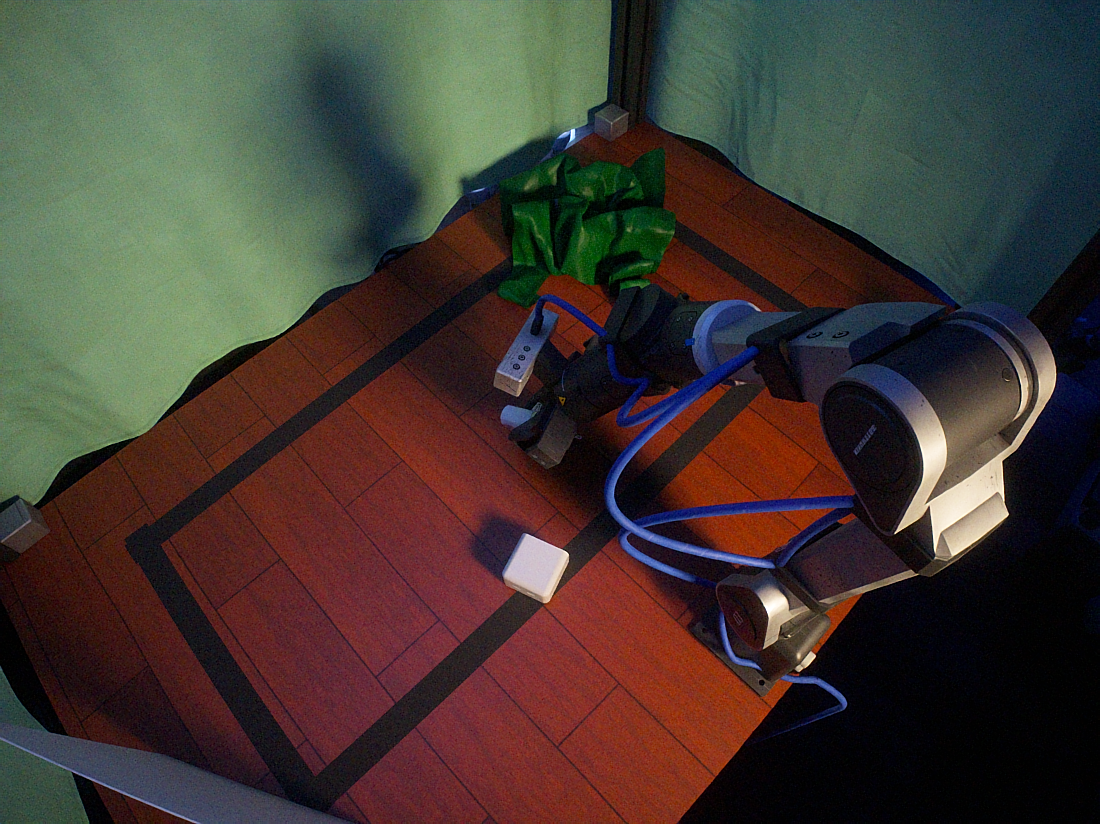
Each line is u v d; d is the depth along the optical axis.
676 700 0.619
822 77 0.804
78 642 0.653
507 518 0.719
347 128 0.754
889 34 0.714
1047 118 0.651
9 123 0.507
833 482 0.732
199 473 0.754
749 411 0.782
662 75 0.994
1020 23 0.618
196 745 0.602
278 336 1.766
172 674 0.637
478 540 0.707
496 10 0.783
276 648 0.650
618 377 0.521
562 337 0.844
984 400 0.283
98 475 0.754
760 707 0.614
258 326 0.830
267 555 0.701
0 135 0.505
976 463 0.315
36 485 0.728
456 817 0.571
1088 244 0.645
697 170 1.005
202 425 0.787
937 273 0.869
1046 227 0.711
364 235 0.863
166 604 0.674
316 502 0.733
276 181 0.730
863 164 0.851
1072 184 0.663
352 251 0.857
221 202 0.683
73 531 0.718
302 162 0.729
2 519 0.687
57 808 0.535
